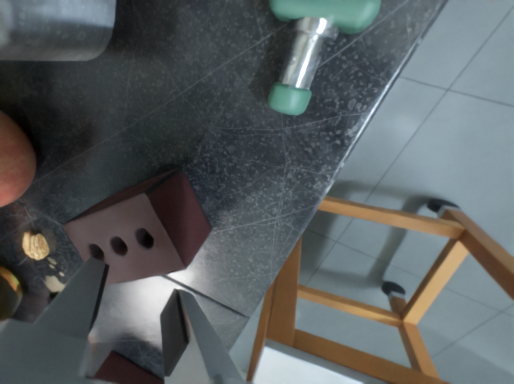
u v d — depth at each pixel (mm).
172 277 236
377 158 869
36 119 213
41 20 97
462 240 690
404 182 872
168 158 186
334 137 144
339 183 943
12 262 324
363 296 1100
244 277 207
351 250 1033
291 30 116
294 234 177
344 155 146
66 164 222
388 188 895
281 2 108
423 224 719
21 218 278
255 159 165
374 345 1184
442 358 1096
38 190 249
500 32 672
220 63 148
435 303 1008
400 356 1161
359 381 330
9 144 189
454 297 975
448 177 826
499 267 571
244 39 139
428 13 113
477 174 800
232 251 201
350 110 136
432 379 343
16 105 214
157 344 290
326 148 148
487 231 854
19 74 199
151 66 162
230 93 153
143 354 309
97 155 207
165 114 173
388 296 986
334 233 1028
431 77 743
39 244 272
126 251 173
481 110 739
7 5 86
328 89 136
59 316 67
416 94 768
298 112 128
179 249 155
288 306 424
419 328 1074
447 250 738
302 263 1134
